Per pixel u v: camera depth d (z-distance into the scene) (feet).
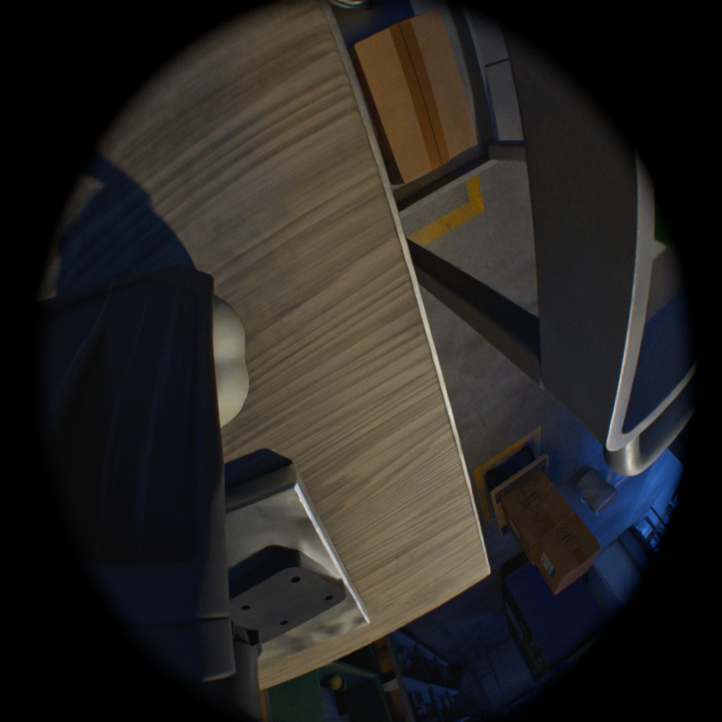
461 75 2.080
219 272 0.344
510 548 8.285
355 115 0.307
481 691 14.504
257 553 0.541
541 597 7.737
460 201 3.056
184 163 0.281
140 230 0.296
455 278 1.125
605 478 8.276
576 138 0.356
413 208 2.319
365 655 6.731
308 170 0.321
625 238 0.358
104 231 0.283
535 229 0.531
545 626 7.212
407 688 7.014
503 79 2.554
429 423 0.576
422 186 2.431
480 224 3.244
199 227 0.315
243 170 0.302
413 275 0.426
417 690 7.710
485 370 4.365
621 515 11.463
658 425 0.809
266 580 0.536
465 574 1.032
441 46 1.646
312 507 0.557
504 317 0.873
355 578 0.796
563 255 0.492
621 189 0.328
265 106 0.279
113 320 0.188
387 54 1.604
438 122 1.870
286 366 0.428
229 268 0.345
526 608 7.728
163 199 0.290
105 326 0.182
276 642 0.770
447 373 4.169
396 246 0.392
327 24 0.257
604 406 0.551
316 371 0.447
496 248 3.447
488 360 4.285
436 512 0.745
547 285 0.571
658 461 9.978
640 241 0.340
